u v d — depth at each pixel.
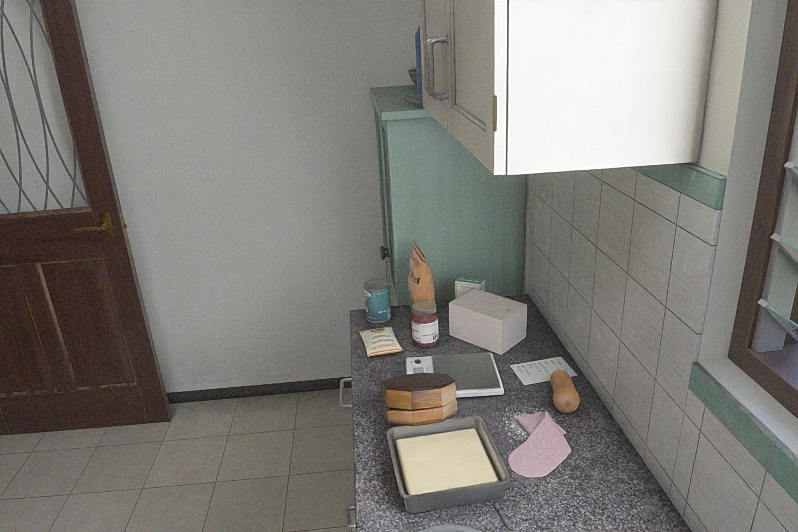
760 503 0.776
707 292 0.879
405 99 1.733
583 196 1.327
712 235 0.845
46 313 2.470
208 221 2.554
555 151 0.849
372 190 2.569
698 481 0.931
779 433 0.752
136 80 2.311
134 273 2.452
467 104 1.040
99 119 2.217
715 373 0.890
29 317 2.483
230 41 2.290
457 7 1.051
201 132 2.410
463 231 1.828
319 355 2.853
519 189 1.793
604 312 1.263
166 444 2.585
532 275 1.785
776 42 0.746
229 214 2.551
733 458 0.832
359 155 2.506
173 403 2.877
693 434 0.938
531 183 1.715
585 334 1.386
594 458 1.143
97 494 2.307
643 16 0.788
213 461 2.466
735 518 0.835
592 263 1.308
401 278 1.869
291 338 2.805
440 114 1.311
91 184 2.284
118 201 2.344
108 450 2.561
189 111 2.375
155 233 2.553
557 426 1.218
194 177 2.477
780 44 0.748
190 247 2.591
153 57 2.285
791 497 0.713
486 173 1.765
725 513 0.860
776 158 0.777
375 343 1.569
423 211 1.792
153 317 2.701
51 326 2.494
